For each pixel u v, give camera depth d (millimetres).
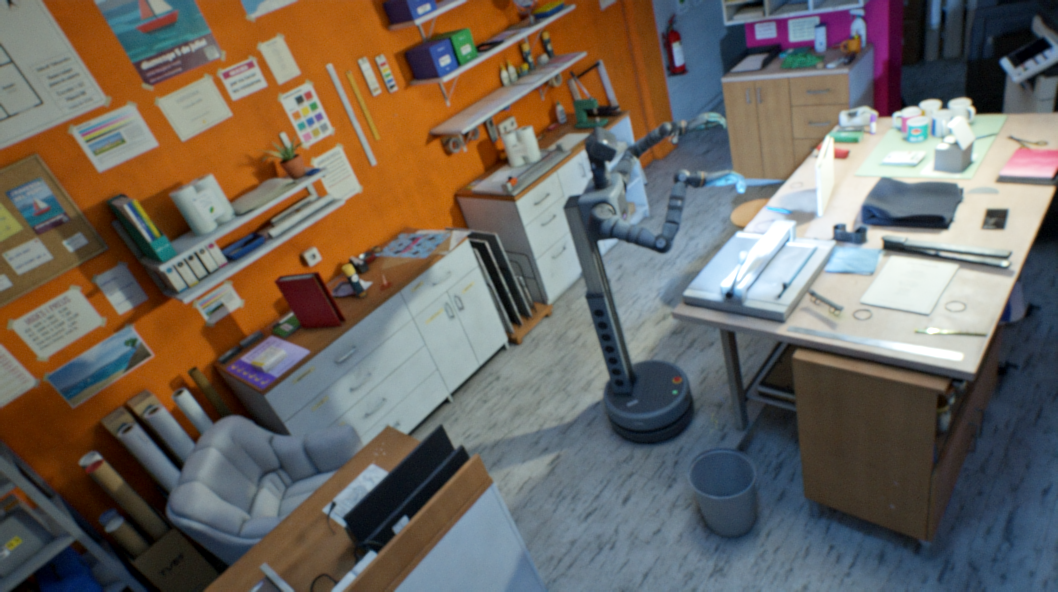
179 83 3135
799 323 2249
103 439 3192
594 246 2840
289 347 3377
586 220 2672
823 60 4376
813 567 2509
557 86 5031
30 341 2900
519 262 4476
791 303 2282
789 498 2784
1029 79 3367
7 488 2569
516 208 4140
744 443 3097
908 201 2609
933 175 2733
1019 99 3460
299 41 3516
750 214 3585
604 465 3255
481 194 4306
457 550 2094
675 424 3201
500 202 4206
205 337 3455
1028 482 2521
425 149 4248
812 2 4166
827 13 4444
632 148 2988
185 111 3177
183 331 3368
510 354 4285
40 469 3024
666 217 2440
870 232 2552
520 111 4798
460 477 2048
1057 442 2618
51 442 3035
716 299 2423
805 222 2751
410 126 4131
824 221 2713
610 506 3039
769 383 2867
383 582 1897
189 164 3236
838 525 2617
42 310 2911
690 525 2826
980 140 2843
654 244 2449
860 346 2073
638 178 5054
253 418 3713
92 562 3135
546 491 3233
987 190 2540
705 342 3781
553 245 4439
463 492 2071
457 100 4360
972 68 4399
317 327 3453
